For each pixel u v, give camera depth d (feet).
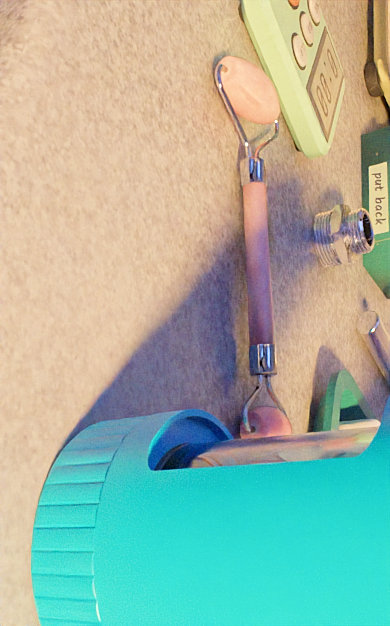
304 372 1.055
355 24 1.588
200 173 0.868
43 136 0.630
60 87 0.660
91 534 0.511
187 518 0.467
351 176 1.395
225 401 0.841
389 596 0.382
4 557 0.525
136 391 0.694
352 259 1.152
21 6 0.670
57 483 0.557
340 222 1.131
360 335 1.302
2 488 0.533
